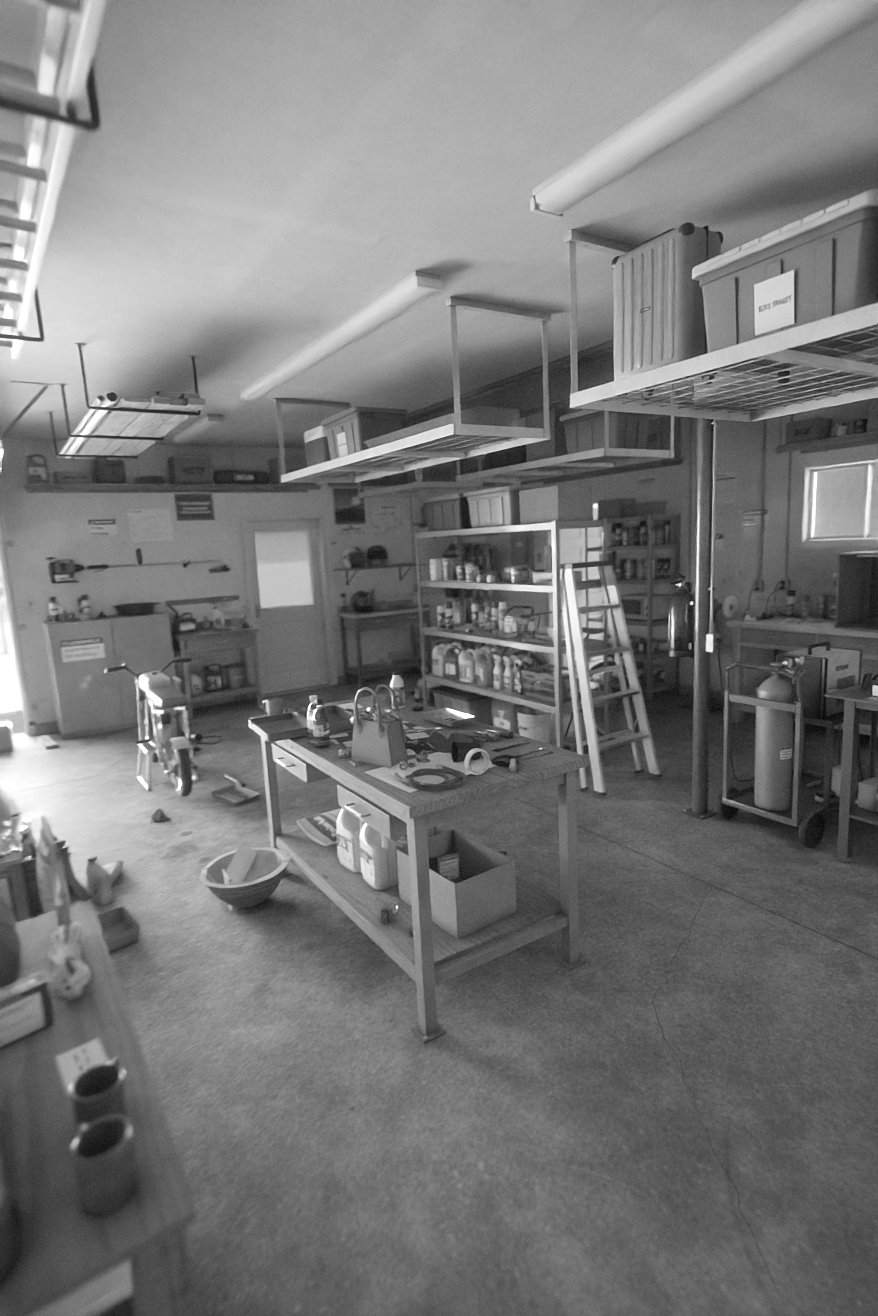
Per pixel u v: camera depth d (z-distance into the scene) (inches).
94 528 275.07
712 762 199.97
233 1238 68.73
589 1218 68.86
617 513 283.28
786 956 108.68
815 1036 91.60
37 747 253.31
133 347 152.61
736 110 77.52
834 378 104.88
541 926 105.28
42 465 255.51
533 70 69.07
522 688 207.20
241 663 304.58
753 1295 61.49
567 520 185.10
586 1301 61.58
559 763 101.28
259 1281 64.63
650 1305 61.05
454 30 63.20
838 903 123.05
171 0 58.37
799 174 92.38
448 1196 71.84
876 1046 89.45
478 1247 66.60
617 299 108.10
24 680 264.83
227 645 288.91
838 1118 79.01
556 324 151.02
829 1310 60.13
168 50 64.00
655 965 107.92
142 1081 50.54
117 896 138.67
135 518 282.70
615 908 124.77
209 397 204.53
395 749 103.64
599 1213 69.31
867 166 91.41
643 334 104.95
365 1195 72.42
